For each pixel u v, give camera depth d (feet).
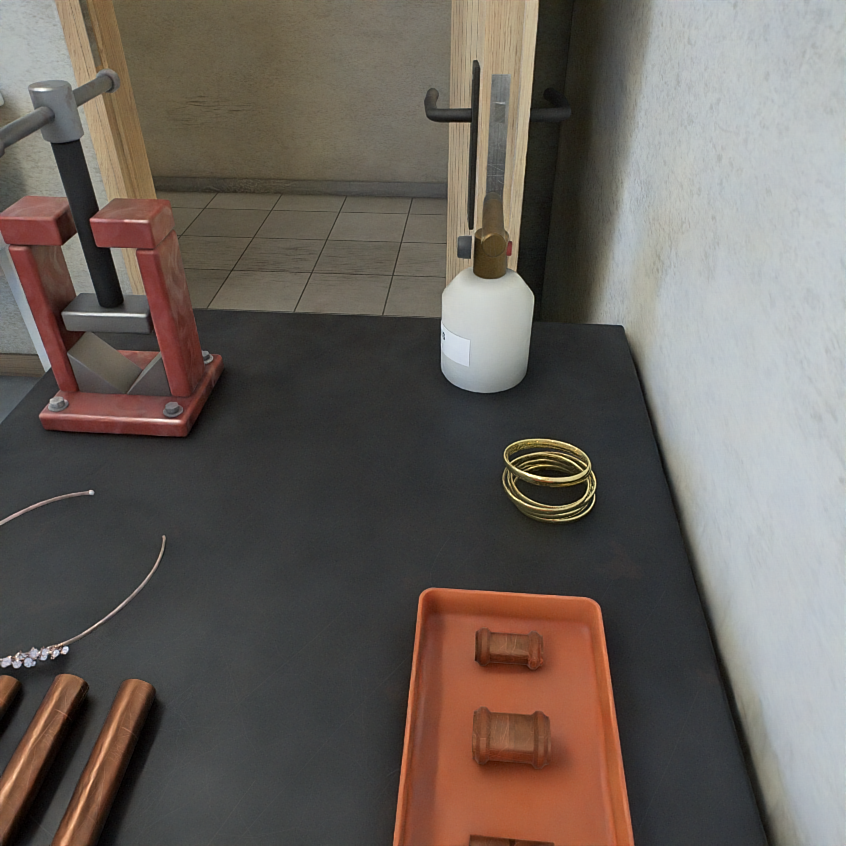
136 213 1.953
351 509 1.962
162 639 1.633
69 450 2.168
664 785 1.367
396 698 1.514
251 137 11.575
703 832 1.300
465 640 1.615
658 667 1.569
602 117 3.738
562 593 1.731
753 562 1.521
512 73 2.742
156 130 11.636
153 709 1.497
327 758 1.412
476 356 2.311
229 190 12.099
